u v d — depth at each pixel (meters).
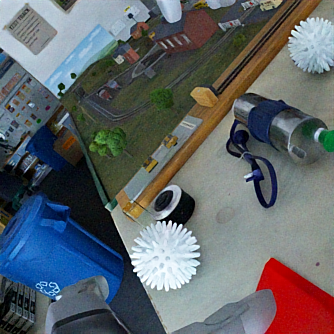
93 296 0.170
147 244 0.333
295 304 0.240
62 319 0.138
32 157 6.149
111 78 1.931
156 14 2.599
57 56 2.710
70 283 1.760
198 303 0.323
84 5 2.675
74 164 4.913
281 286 0.262
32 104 6.091
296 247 0.283
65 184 4.632
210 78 0.721
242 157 0.422
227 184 0.425
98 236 2.660
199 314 0.312
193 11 0.918
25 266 1.635
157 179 0.542
